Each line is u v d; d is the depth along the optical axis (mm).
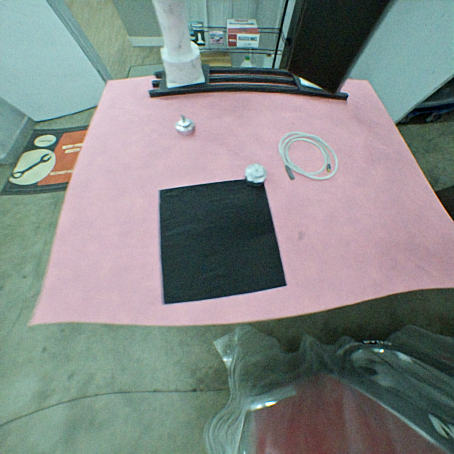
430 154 1617
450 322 1082
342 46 142
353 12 129
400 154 471
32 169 1402
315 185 415
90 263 340
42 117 1586
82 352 964
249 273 346
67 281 325
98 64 1471
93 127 469
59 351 962
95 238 358
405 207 407
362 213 396
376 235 378
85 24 2246
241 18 1250
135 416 871
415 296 1130
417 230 386
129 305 318
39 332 994
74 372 930
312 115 501
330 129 484
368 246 369
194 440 845
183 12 356
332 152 446
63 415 875
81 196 391
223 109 492
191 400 907
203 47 1424
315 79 178
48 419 874
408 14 1201
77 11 2320
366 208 401
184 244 360
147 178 409
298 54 168
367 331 1051
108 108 497
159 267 345
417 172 450
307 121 489
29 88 1409
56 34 1239
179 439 845
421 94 1126
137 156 430
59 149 1486
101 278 332
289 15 1240
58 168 1411
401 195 420
